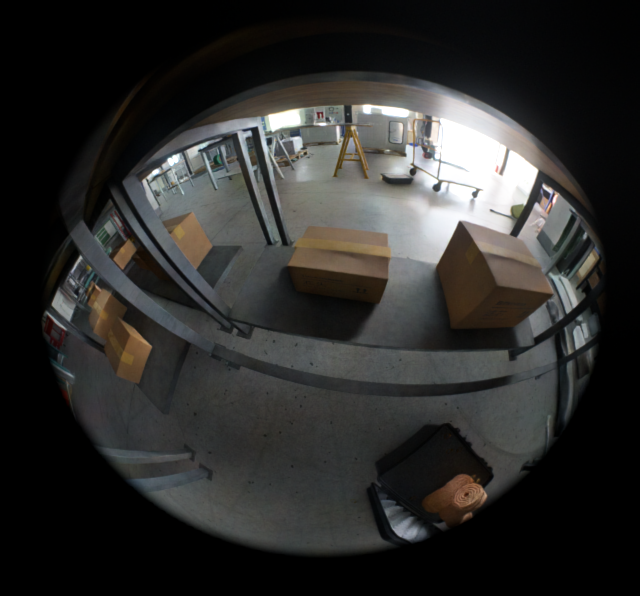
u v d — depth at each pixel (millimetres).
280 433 472
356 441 439
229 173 2272
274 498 257
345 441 443
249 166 671
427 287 596
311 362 652
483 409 390
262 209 894
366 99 284
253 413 522
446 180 1417
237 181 2354
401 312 547
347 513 197
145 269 872
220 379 608
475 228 412
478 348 420
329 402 548
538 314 560
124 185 139
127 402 414
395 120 2224
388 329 517
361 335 515
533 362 405
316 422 500
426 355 613
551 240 784
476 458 189
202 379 601
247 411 526
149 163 174
